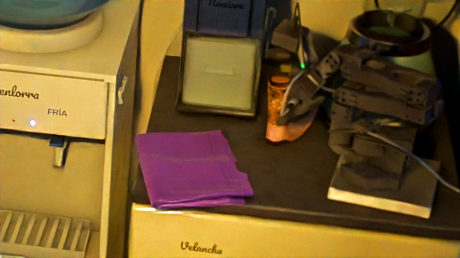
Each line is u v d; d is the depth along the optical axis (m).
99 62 2.105
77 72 2.073
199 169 2.009
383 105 1.919
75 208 2.306
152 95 2.389
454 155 2.107
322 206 1.955
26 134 2.257
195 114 2.189
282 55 2.175
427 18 2.332
